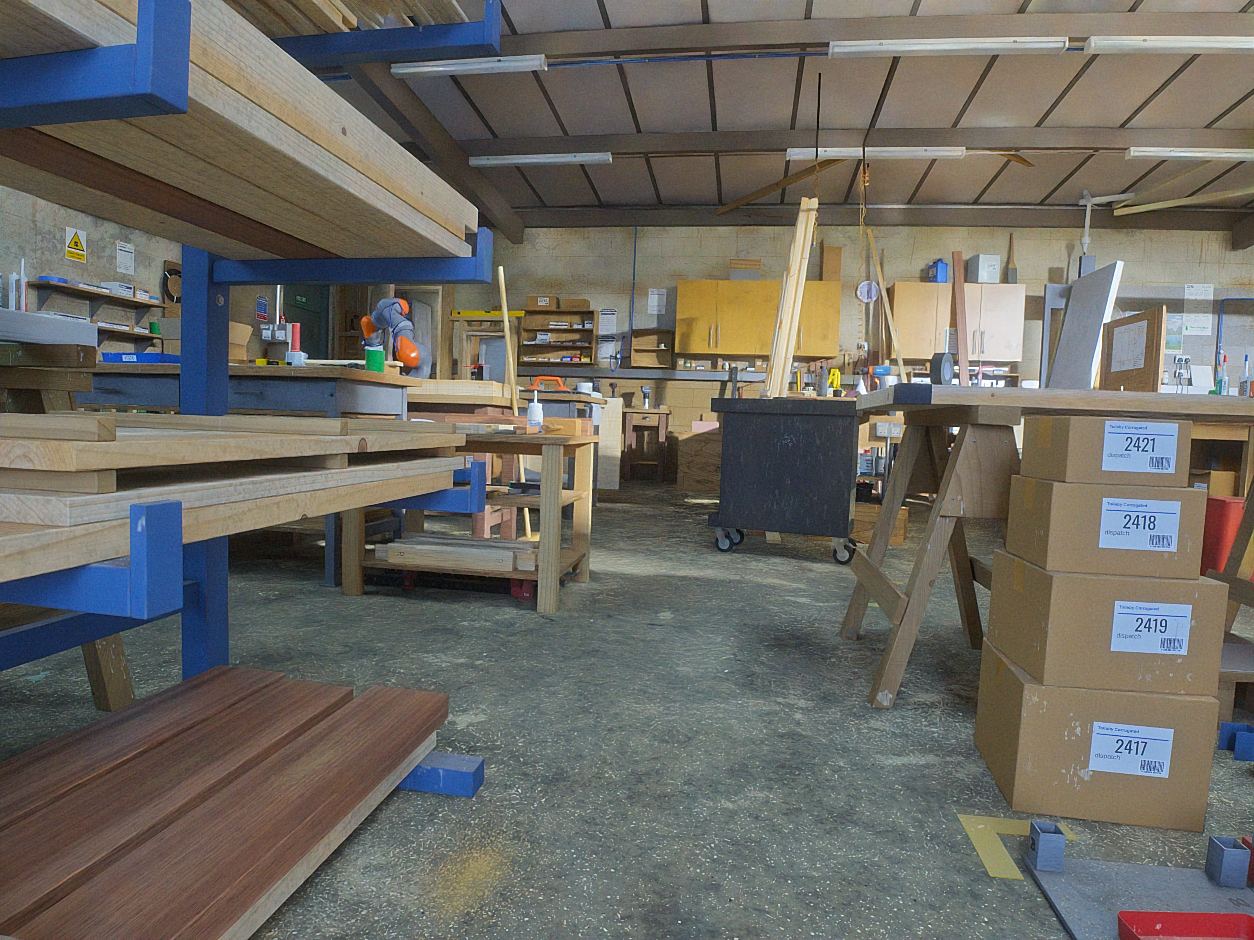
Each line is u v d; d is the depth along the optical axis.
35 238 4.280
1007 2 4.639
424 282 1.262
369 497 0.983
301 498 0.827
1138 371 4.499
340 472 0.906
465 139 7.129
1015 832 1.203
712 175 7.710
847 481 3.589
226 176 0.832
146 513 0.541
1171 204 7.259
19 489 0.570
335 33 1.244
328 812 0.895
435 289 7.457
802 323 8.099
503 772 1.369
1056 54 5.160
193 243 1.177
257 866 0.758
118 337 4.939
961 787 1.363
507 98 6.293
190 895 0.698
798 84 5.810
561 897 1.008
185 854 0.764
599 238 8.758
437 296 9.151
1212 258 7.615
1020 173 7.178
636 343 8.745
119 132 0.699
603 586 2.981
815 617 2.602
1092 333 5.179
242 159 0.774
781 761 1.457
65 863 0.732
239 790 0.905
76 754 0.970
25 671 1.744
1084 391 1.622
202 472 0.791
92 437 0.555
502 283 3.530
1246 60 5.002
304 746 1.038
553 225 8.769
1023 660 1.336
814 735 1.587
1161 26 4.571
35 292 4.305
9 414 0.569
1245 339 7.602
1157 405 1.596
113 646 1.580
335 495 0.898
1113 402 1.612
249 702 1.186
